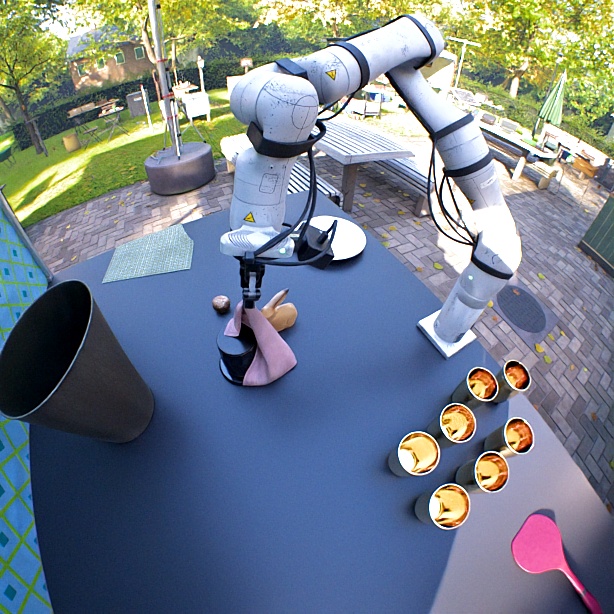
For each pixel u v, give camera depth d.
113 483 0.438
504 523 0.391
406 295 0.799
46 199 3.191
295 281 0.825
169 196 2.889
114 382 0.407
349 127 2.266
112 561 0.333
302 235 0.346
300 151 0.291
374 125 5.147
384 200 2.835
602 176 5.204
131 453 0.487
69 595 0.260
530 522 0.378
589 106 19.840
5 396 0.275
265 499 0.454
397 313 0.754
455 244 2.379
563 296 2.003
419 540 0.395
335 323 0.729
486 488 0.414
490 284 0.500
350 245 0.934
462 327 0.616
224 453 0.509
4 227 0.573
